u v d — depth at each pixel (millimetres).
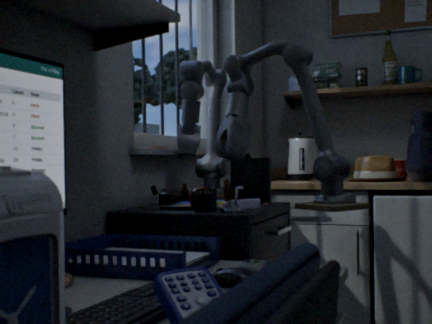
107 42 1576
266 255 1644
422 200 2334
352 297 2451
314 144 2797
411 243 2352
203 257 1407
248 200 1637
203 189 1609
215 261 1428
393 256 2379
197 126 1983
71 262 1342
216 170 2106
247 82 1788
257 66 3087
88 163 1575
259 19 3133
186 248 1556
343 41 3023
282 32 3145
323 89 2843
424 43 2875
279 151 3161
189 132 1974
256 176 1843
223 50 2764
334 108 3046
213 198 1592
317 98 1641
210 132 2143
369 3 2959
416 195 2353
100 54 1638
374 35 2964
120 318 873
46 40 1411
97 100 1621
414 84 2684
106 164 1661
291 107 3070
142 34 1535
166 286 773
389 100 2941
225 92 2763
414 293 2351
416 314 2349
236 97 1771
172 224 1570
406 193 2433
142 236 1536
